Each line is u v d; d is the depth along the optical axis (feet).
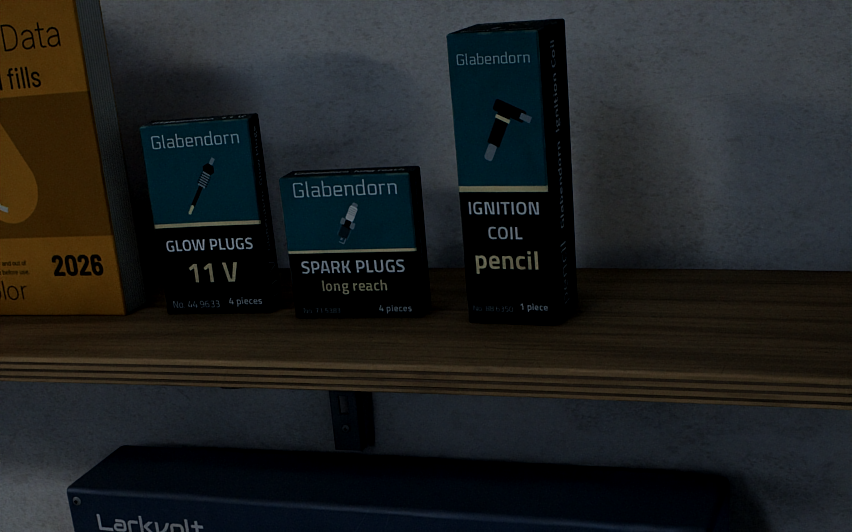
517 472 3.672
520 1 3.308
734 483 3.634
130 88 3.795
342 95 3.579
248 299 3.380
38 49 3.267
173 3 3.640
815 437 3.498
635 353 2.832
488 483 3.628
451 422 3.871
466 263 3.074
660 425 3.644
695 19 3.175
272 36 3.579
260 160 3.270
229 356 3.103
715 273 3.292
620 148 3.372
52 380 3.284
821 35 3.085
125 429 4.300
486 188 2.979
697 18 3.172
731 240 3.367
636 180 3.392
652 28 3.220
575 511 3.419
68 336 3.395
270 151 3.722
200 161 3.264
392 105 3.541
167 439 4.257
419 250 3.163
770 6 3.100
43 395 4.363
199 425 4.191
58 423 4.388
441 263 3.679
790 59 3.134
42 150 3.383
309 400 4.011
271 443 4.122
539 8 3.298
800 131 3.195
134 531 3.898
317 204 3.170
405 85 3.506
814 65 3.119
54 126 3.342
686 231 3.399
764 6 3.105
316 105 3.618
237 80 3.669
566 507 3.445
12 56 3.300
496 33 2.825
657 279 3.294
